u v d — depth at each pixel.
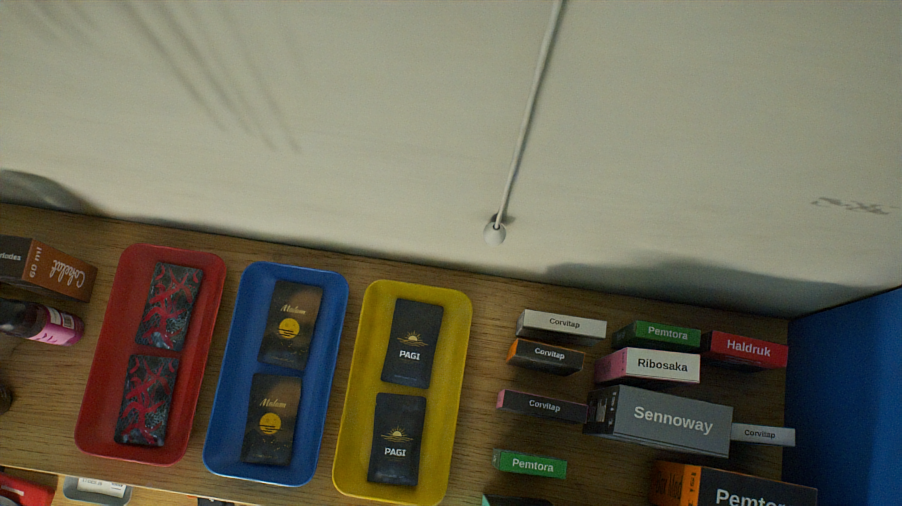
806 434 0.680
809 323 0.706
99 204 0.722
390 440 0.709
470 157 0.446
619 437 0.609
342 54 0.342
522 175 0.463
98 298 0.754
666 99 0.337
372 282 0.760
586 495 0.713
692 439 0.595
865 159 0.367
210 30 0.339
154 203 0.683
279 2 0.306
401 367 0.725
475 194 0.514
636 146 0.393
